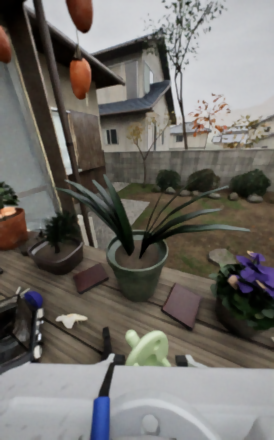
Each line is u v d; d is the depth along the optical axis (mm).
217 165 4644
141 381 84
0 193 674
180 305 390
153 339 133
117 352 318
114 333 350
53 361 309
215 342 326
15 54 850
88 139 3150
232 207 3561
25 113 977
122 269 324
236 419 62
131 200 4268
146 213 3461
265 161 4148
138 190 5130
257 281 276
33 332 332
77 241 582
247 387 77
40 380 87
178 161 5038
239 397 71
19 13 745
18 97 927
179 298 407
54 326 369
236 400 69
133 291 381
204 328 351
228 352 310
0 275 524
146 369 96
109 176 6403
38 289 466
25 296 418
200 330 348
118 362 127
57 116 2498
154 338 134
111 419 50
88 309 403
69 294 446
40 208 1184
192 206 3712
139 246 428
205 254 2151
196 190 4420
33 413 67
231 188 4437
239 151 4272
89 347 328
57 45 1987
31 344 311
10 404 72
